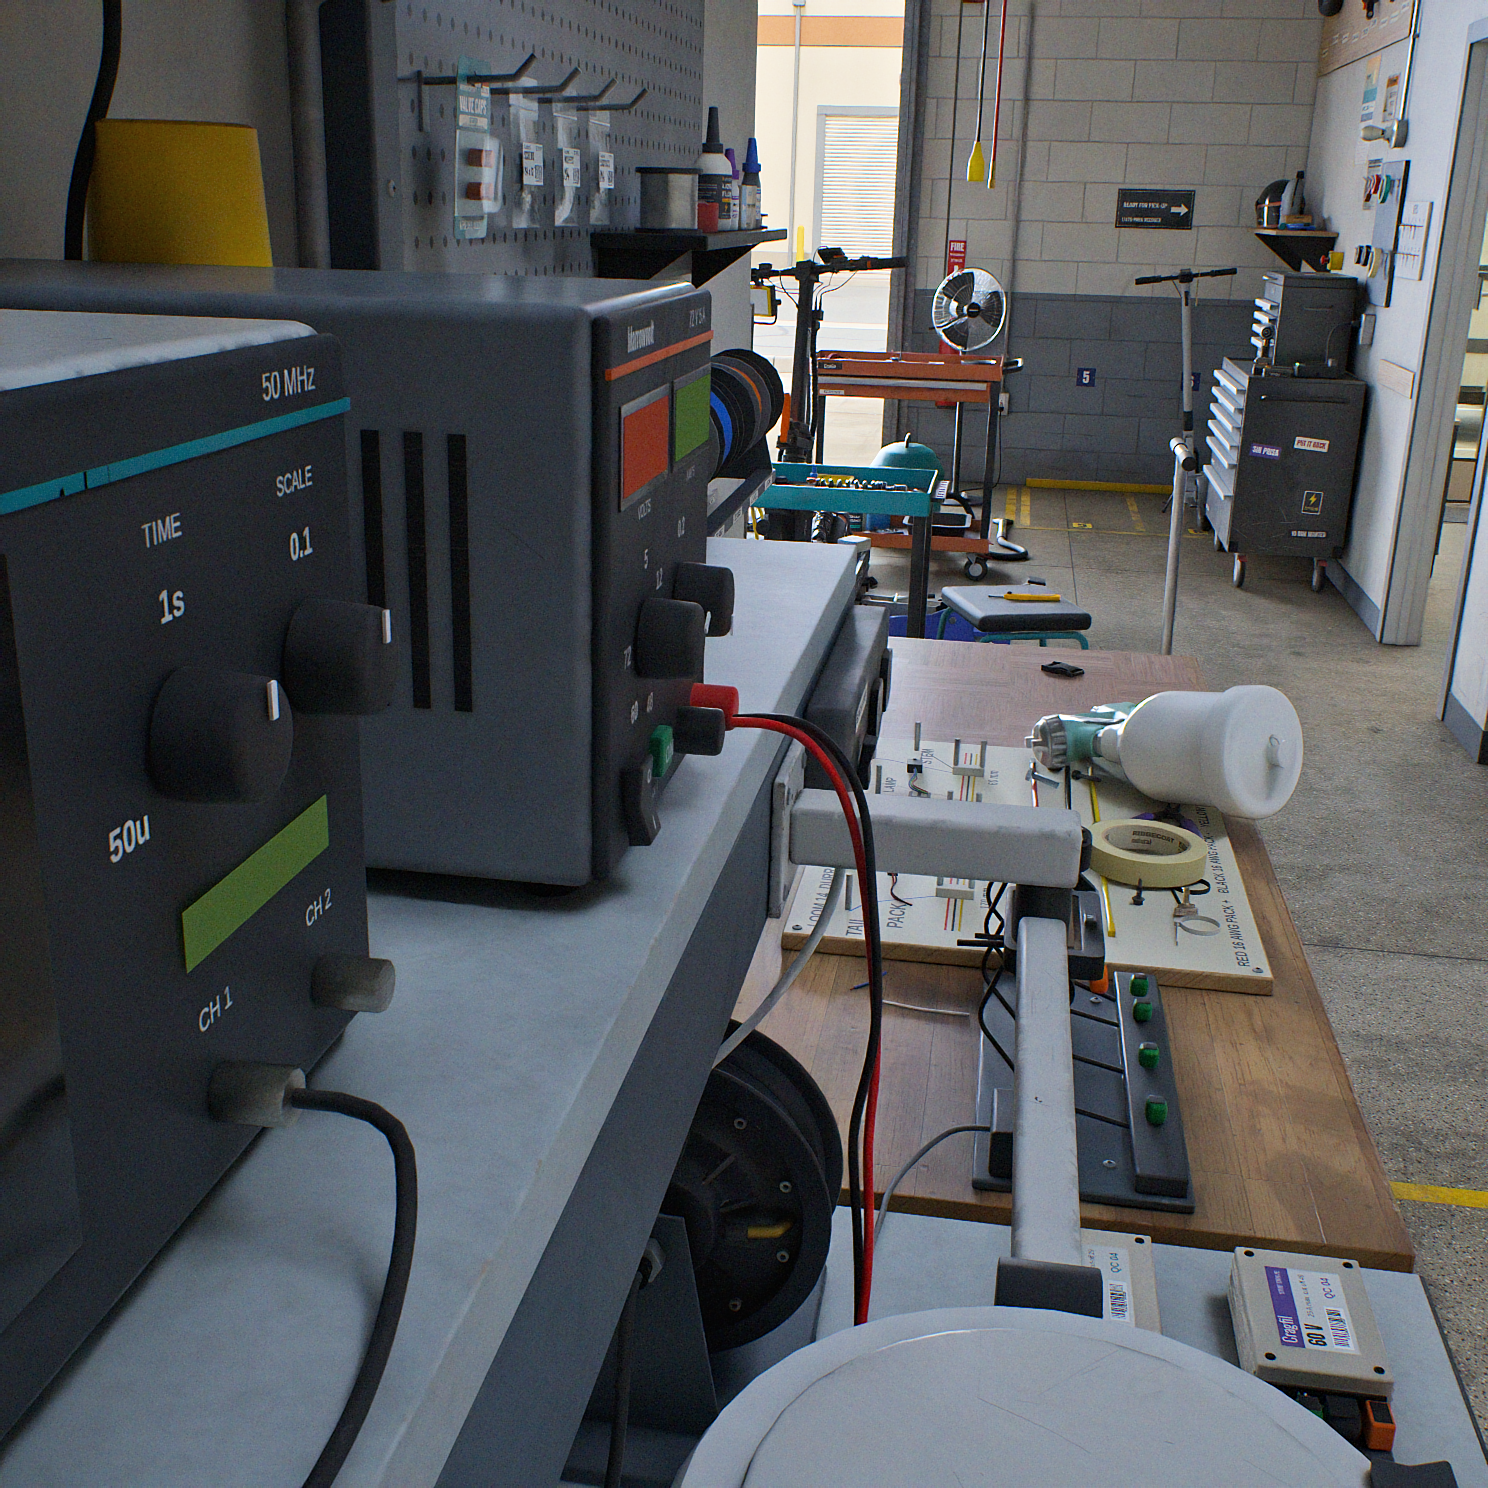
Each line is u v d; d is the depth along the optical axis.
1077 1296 0.417
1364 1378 0.855
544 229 1.255
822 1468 0.346
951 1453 0.351
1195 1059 1.245
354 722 0.347
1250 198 8.811
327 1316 0.280
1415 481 5.978
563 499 0.404
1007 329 9.194
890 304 9.165
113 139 0.564
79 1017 0.248
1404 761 4.844
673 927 0.450
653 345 0.439
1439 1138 2.867
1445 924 3.735
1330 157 8.042
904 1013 1.303
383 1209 0.310
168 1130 0.279
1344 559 6.974
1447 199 5.685
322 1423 0.256
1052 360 9.230
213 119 0.782
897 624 5.831
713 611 0.487
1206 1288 0.980
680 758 0.524
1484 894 3.907
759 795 0.601
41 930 0.235
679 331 0.471
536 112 1.099
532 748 0.425
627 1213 0.417
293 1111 0.295
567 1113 0.346
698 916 0.489
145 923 0.266
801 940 1.402
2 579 0.219
